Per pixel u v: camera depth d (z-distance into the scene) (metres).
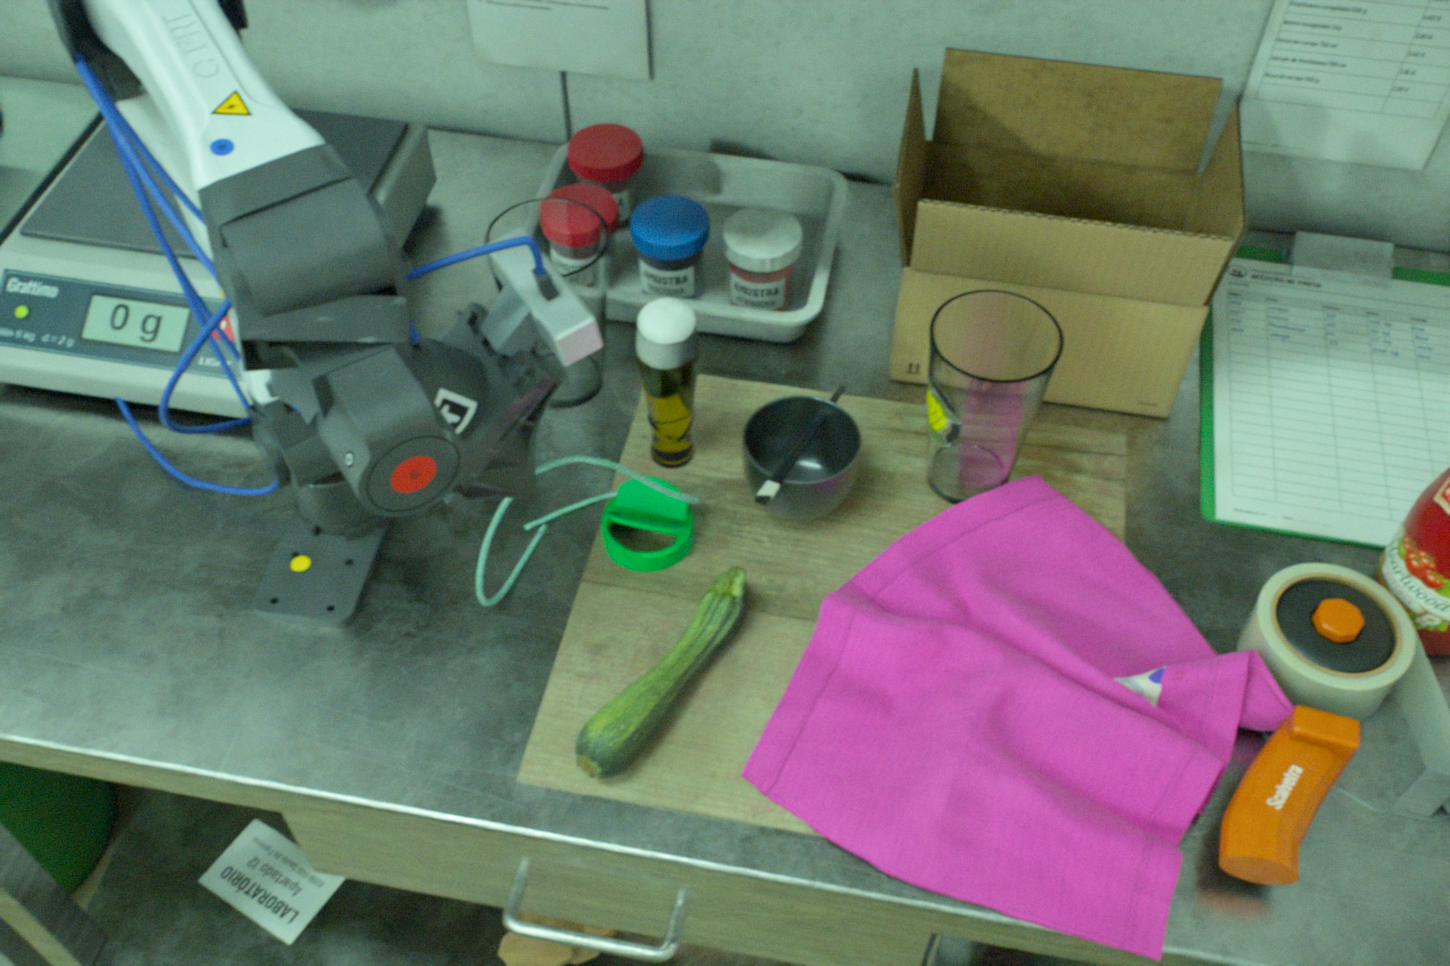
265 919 1.419
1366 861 0.833
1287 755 0.832
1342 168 1.158
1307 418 1.059
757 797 0.856
